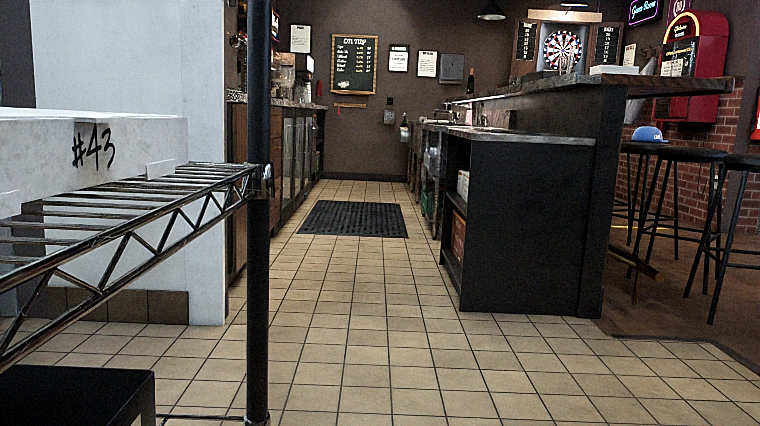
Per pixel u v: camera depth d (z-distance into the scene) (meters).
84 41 1.992
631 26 6.394
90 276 2.153
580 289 2.452
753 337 2.343
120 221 2.114
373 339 2.133
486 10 5.894
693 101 4.739
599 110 2.332
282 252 3.364
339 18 6.749
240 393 1.683
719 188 2.672
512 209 2.400
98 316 2.170
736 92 4.533
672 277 3.223
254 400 0.635
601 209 2.383
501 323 2.365
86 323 2.154
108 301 2.159
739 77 4.486
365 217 4.564
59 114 0.360
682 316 2.562
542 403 1.710
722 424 1.638
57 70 2.010
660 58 5.586
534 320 2.419
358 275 2.964
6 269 2.142
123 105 2.034
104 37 1.990
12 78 2.014
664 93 2.715
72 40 1.991
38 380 0.587
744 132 4.533
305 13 6.735
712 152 2.892
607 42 6.641
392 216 4.660
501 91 3.618
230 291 2.608
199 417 0.649
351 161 7.070
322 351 2.005
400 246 3.662
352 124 6.984
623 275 3.215
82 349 1.929
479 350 2.079
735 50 4.592
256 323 0.618
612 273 3.247
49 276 0.212
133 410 0.534
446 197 3.178
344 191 6.080
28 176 0.290
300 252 3.384
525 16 6.759
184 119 0.501
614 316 2.519
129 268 2.148
